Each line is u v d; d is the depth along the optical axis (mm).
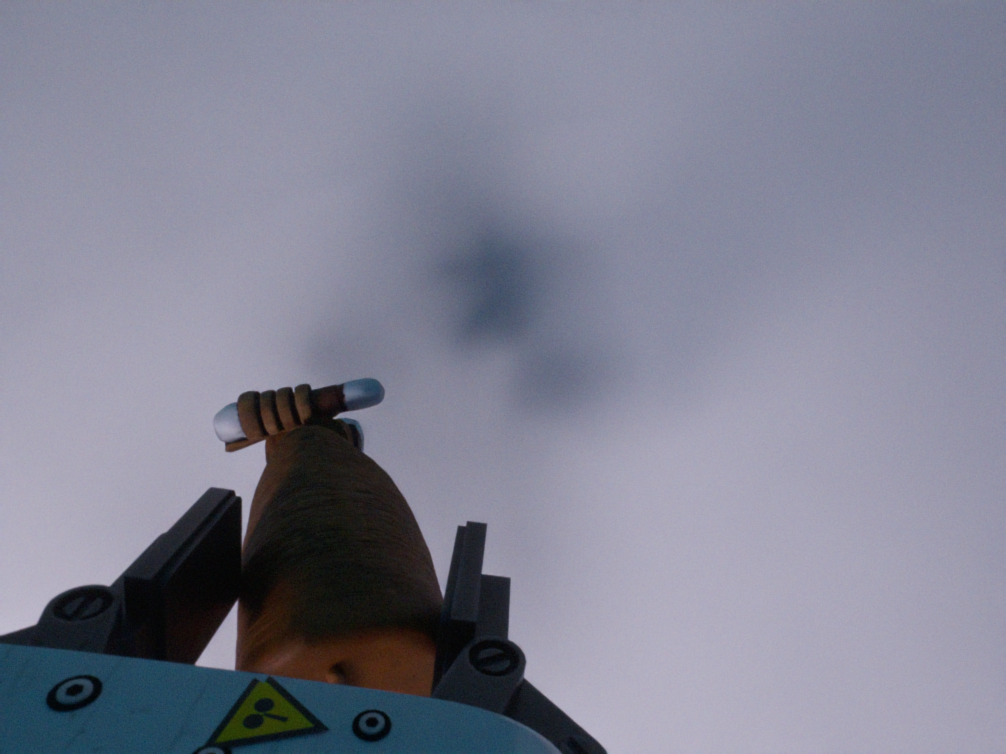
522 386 307
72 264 293
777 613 320
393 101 296
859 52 305
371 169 298
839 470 317
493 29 296
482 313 304
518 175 301
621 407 310
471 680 118
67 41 288
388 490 197
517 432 308
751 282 310
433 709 93
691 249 307
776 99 305
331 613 149
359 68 295
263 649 147
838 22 304
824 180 308
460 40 296
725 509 316
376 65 295
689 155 304
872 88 307
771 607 320
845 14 304
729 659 320
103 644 115
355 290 300
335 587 154
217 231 296
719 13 301
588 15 298
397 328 302
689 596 317
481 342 305
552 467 310
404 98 296
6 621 302
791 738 325
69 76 289
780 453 315
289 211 297
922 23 306
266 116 294
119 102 290
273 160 295
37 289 293
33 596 302
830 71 305
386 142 297
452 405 306
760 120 305
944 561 323
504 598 151
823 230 310
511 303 304
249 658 148
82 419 298
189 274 296
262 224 297
